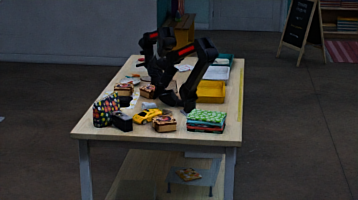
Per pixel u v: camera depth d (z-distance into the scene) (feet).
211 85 10.970
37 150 14.552
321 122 16.645
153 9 21.329
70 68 21.806
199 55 8.972
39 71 21.373
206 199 10.290
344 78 20.923
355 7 26.615
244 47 25.317
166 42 10.126
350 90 19.567
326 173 13.474
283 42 23.317
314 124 16.487
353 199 12.293
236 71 12.134
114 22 21.657
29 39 22.248
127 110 9.773
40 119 16.637
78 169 13.538
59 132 15.710
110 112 9.091
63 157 14.168
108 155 14.309
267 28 28.452
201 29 28.766
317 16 22.108
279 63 22.815
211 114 8.955
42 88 19.419
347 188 12.769
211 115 8.915
